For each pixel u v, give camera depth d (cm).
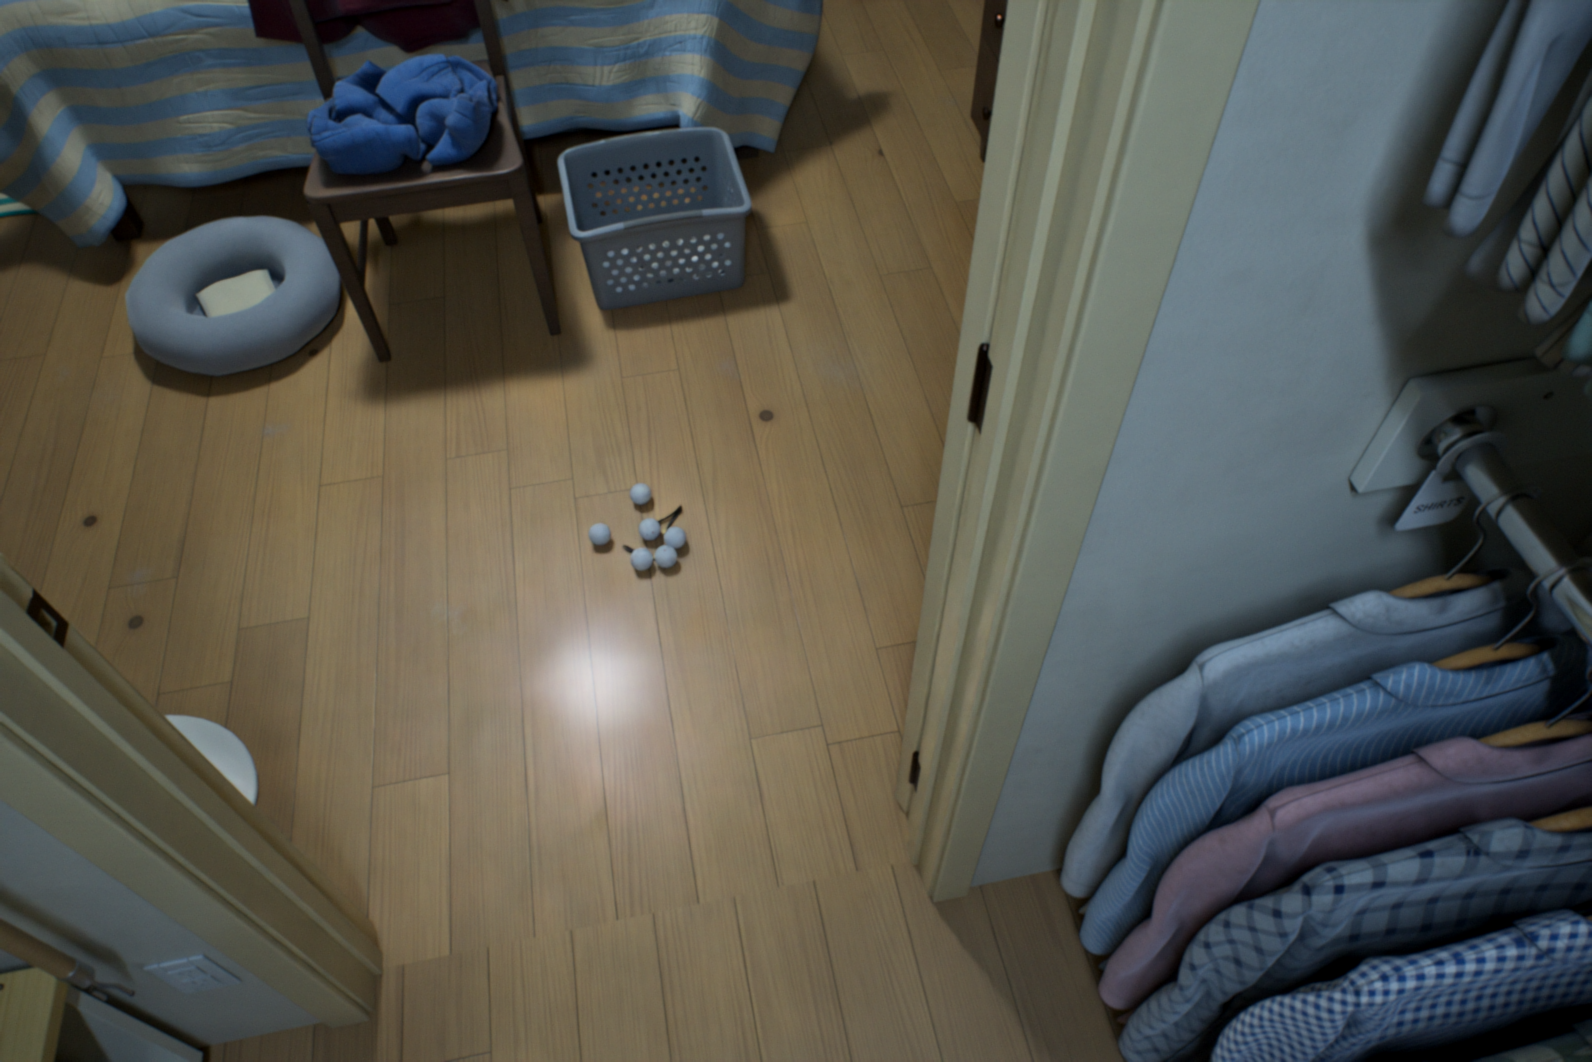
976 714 124.4
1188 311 78.9
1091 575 105.3
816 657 198.8
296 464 228.6
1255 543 106.7
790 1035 160.4
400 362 246.4
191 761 119.1
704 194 270.6
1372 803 91.7
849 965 166.3
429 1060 159.2
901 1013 162.0
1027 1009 162.1
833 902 172.0
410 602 207.3
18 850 105.9
